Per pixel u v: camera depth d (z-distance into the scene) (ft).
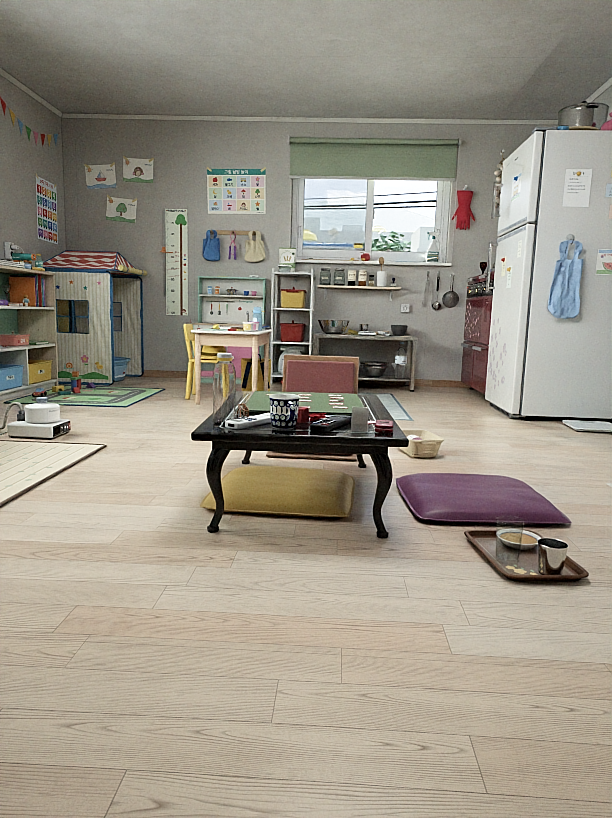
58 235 17.658
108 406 12.744
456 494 6.557
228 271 18.012
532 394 12.373
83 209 17.960
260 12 11.303
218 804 2.580
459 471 8.237
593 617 4.295
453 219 17.454
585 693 3.421
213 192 17.684
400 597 4.502
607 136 11.563
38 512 6.133
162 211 17.848
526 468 8.514
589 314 12.074
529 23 11.459
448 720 3.153
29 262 15.055
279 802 2.599
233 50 12.964
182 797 2.612
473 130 17.065
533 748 2.972
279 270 17.060
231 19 11.606
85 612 4.155
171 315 18.301
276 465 8.274
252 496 6.335
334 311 18.028
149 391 15.199
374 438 5.425
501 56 12.907
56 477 7.400
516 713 3.227
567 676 3.576
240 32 12.127
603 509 6.763
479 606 4.401
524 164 12.205
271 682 3.428
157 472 7.750
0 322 14.692
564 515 6.330
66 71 14.430
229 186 17.634
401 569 4.999
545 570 4.897
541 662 3.712
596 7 10.838
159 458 8.479
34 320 15.454
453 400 15.276
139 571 4.821
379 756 2.883
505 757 2.905
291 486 6.673
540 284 12.036
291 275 17.446
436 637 3.959
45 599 4.325
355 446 5.599
